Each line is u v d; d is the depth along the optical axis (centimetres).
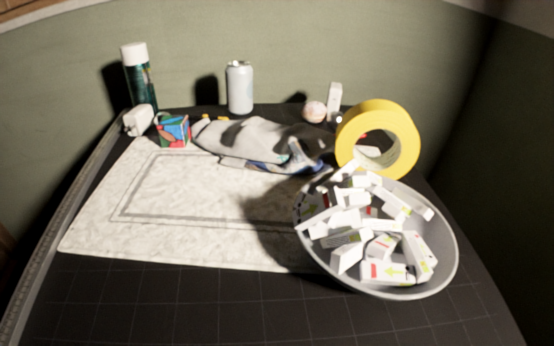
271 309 29.9
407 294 26.2
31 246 126.1
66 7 51.6
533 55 42.3
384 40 60.7
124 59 51.0
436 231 32.0
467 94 69.7
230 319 29.3
